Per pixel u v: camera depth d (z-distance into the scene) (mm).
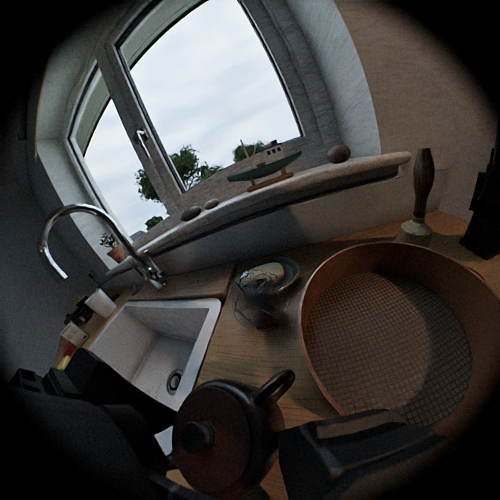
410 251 102
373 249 136
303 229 261
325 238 264
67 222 450
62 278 130
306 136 304
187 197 472
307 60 162
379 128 142
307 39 120
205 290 273
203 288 283
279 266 221
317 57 145
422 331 67
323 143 297
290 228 265
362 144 206
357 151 235
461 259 76
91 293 840
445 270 66
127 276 529
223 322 195
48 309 428
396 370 59
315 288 150
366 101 129
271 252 306
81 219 471
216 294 253
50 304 455
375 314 108
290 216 251
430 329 63
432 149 119
